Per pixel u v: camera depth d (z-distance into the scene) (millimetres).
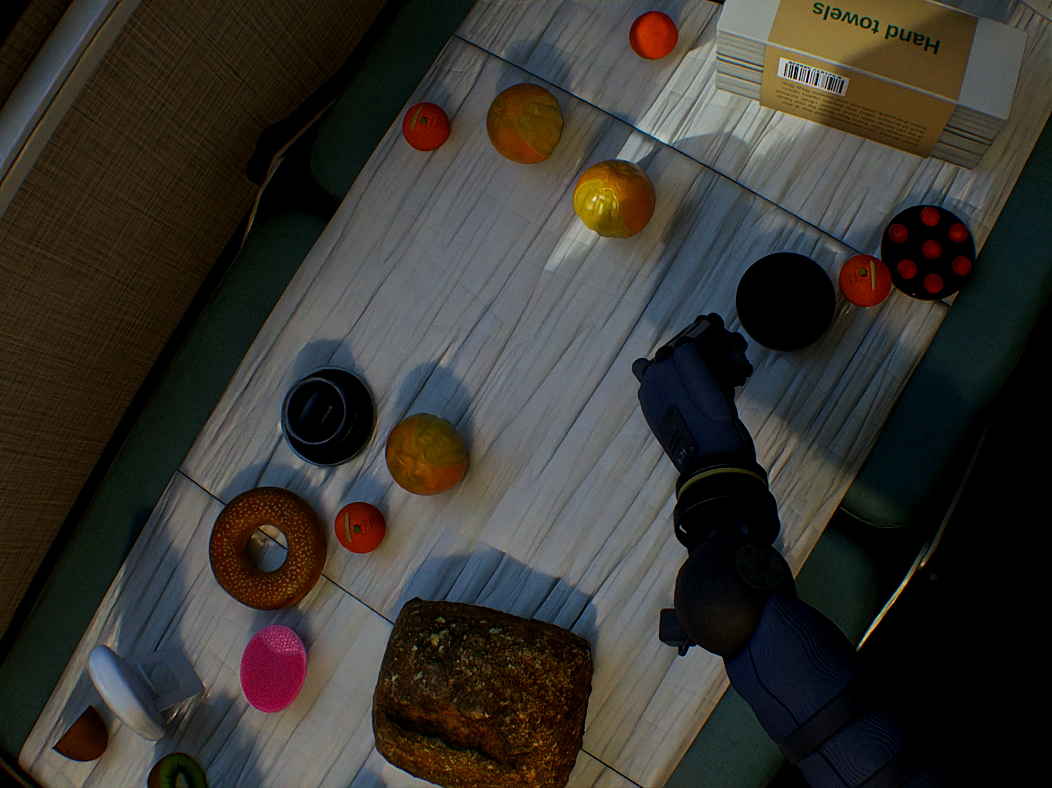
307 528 837
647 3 890
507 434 855
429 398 869
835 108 812
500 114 830
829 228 839
